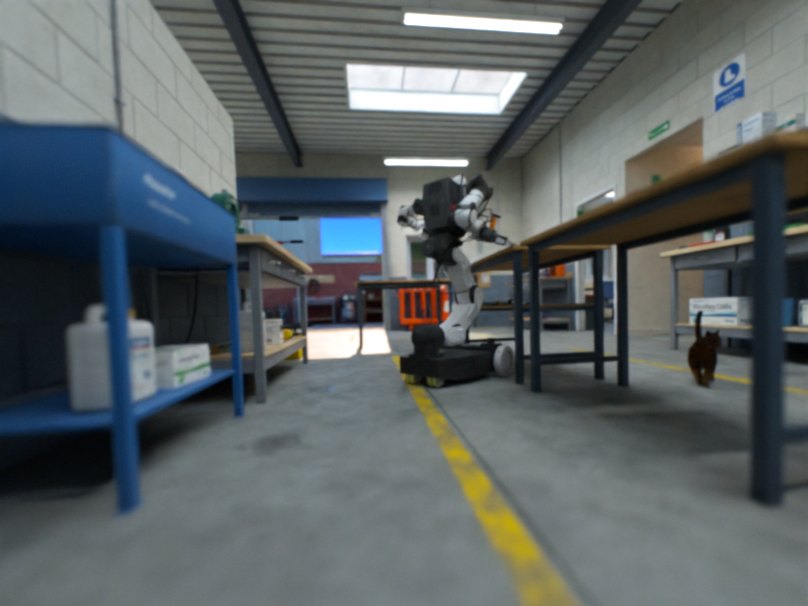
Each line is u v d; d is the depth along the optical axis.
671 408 1.526
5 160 0.794
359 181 6.958
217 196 1.824
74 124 0.805
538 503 0.832
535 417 1.464
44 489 0.979
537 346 1.869
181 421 1.566
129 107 1.770
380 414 1.575
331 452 1.170
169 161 2.123
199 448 1.243
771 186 0.758
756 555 0.642
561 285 6.011
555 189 6.381
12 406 1.040
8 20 1.168
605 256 8.271
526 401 1.710
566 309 2.116
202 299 2.486
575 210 5.781
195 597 0.588
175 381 1.228
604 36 3.891
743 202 1.173
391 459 1.101
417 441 1.243
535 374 1.873
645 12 3.896
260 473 1.034
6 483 1.022
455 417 1.498
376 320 12.547
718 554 0.648
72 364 0.940
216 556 0.686
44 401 1.091
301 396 1.956
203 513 0.835
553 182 6.440
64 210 0.812
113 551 0.710
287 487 0.946
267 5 3.654
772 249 0.764
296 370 2.826
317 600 0.574
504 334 5.644
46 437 1.250
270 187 6.763
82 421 0.866
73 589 0.614
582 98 5.511
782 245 0.766
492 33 4.127
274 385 2.273
